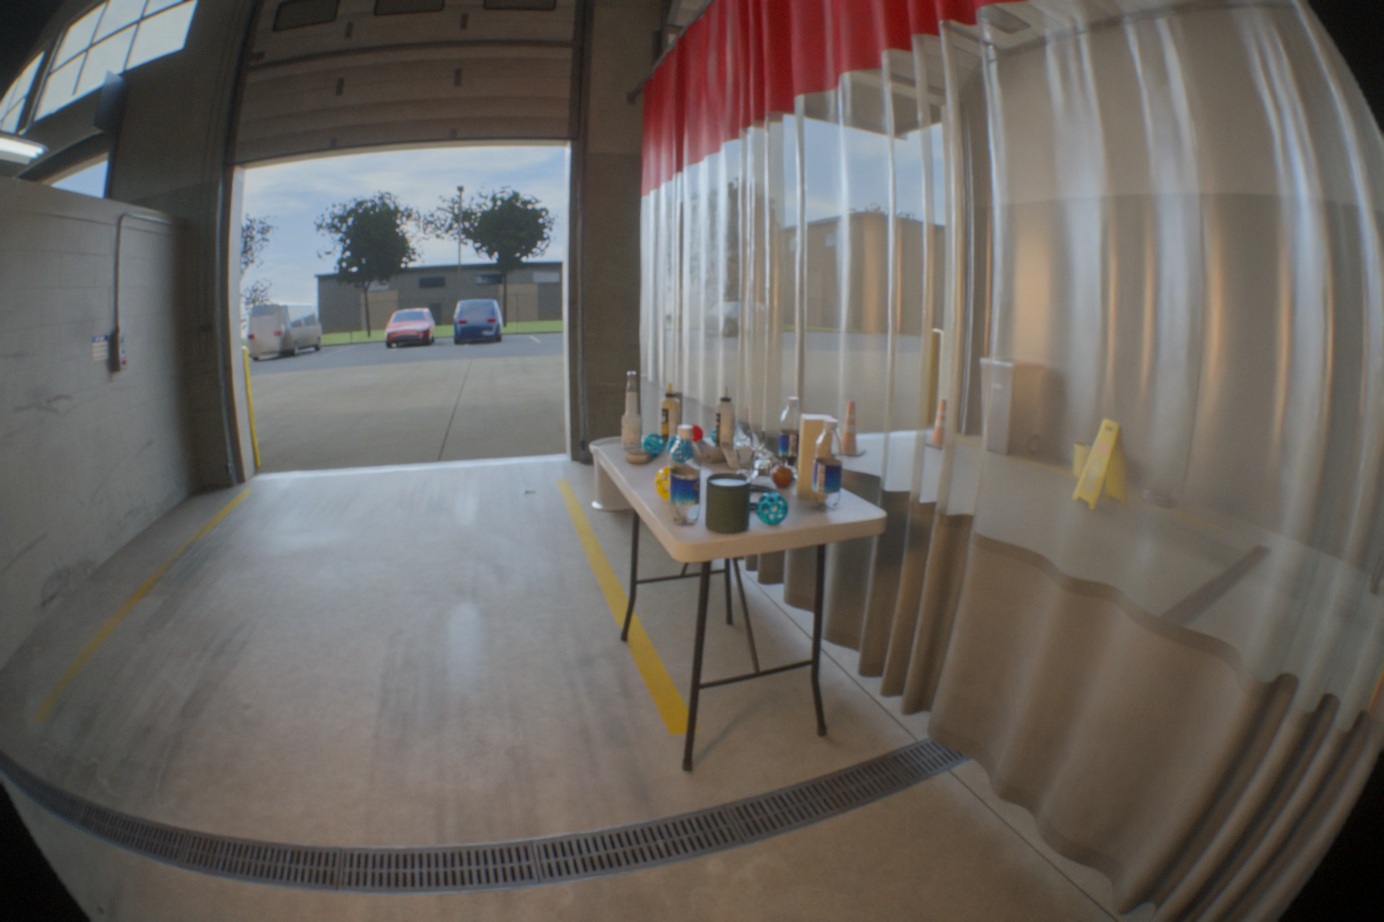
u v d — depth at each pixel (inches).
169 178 124.27
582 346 182.23
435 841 45.20
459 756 58.37
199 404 144.96
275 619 81.74
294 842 39.96
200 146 126.10
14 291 51.00
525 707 68.88
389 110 144.36
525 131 159.47
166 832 33.35
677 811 52.58
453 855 44.43
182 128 121.34
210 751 48.34
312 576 99.11
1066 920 31.25
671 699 72.06
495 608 94.10
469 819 49.00
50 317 66.72
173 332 129.89
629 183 175.85
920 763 57.44
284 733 55.83
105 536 89.71
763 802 53.70
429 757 57.40
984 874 39.88
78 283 76.73
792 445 68.86
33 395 62.19
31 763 26.21
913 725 64.34
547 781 56.04
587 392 186.33
